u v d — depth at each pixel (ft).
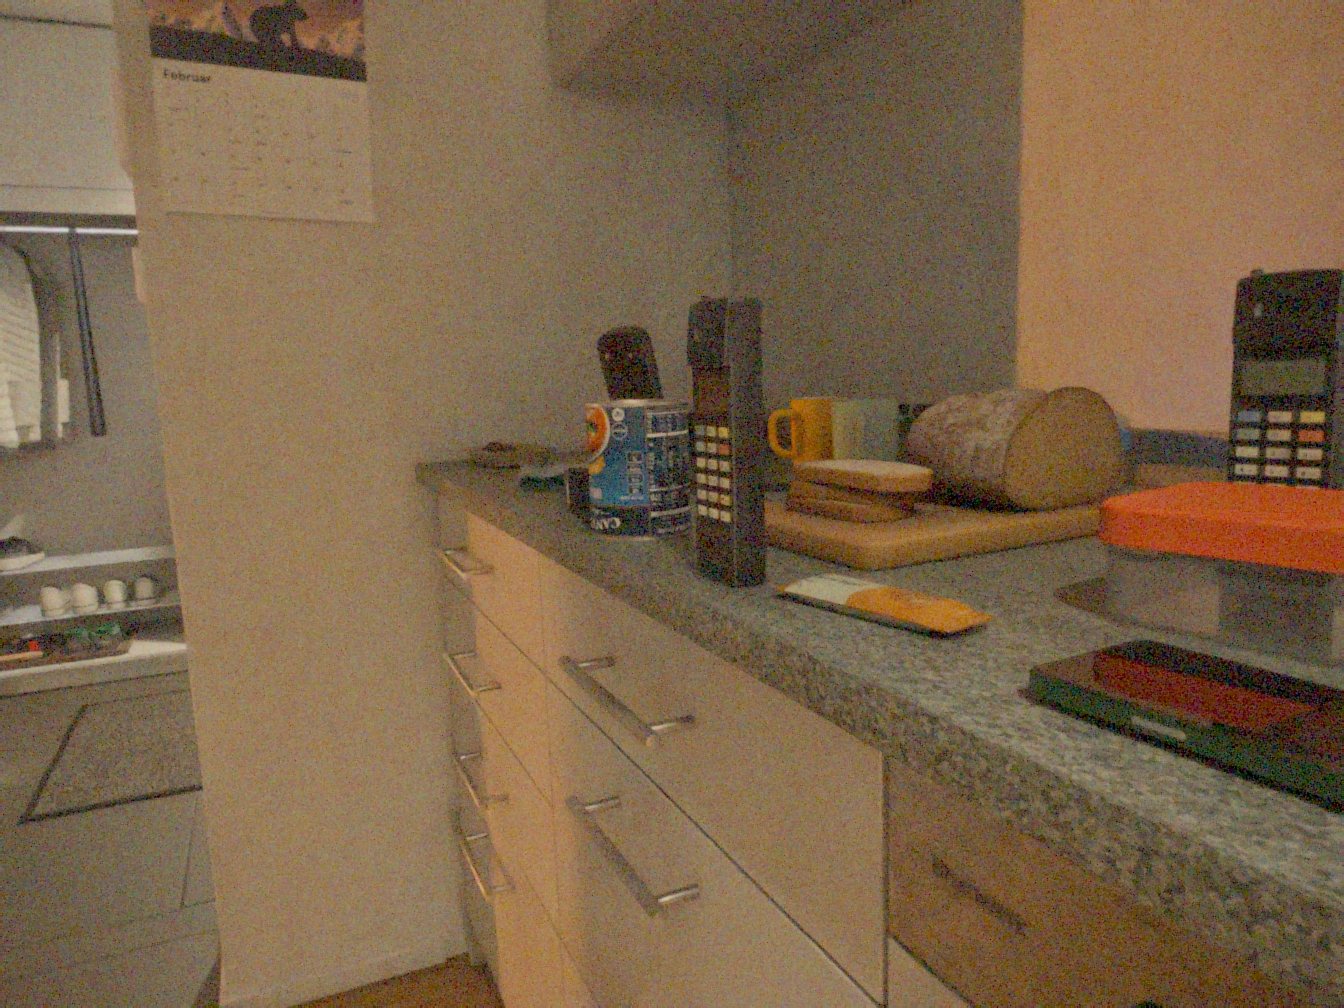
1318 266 2.639
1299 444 1.737
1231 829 0.871
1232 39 2.803
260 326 4.717
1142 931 1.041
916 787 1.395
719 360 1.842
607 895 2.873
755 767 1.874
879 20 4.267
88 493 12.195
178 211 4.483
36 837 7.246
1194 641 1.442
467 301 5.130
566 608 2.991
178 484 4.651
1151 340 3.149
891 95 4.259
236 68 4.509
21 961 5.666
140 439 12.366
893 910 1.480
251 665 4.896
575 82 5.012
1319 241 2.630
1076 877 1.123
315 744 5.082
